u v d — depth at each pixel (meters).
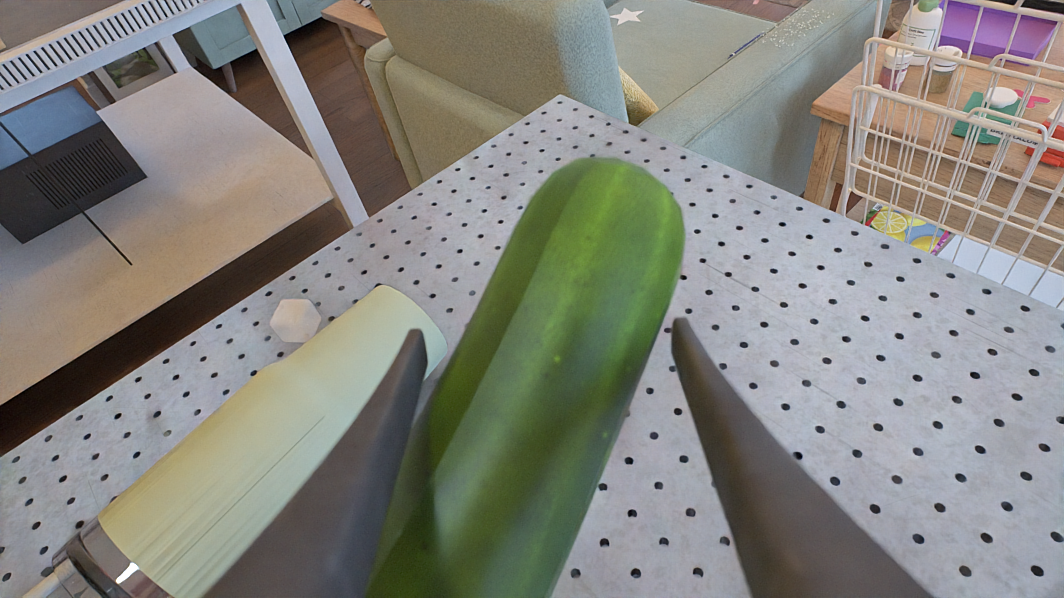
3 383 1.355
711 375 0.116
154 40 1.150
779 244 0.509
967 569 0.336
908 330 0.437
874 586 0.073
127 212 1.724
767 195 0.549
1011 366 0.407
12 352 1.416
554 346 0.122
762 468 0.092
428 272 0.552
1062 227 0.882
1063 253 0.903
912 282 0.464
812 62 1.115
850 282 0.476
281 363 0.394
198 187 1.752
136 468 0.462
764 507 0.086
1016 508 0.350
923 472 0.371
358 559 0.090
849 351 0.433
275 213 1.613
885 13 1.225
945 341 0.427
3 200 1.620
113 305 1.470
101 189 1.762
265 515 0.350
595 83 0.894
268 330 0.535
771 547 0.081
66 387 1.646
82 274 1.569
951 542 0.344
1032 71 0.999
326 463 0.099
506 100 1.075
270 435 0.357
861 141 0.969
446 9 0.994
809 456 0.388
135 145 1.970
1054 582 0.324
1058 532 0.339
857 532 0.080
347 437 0.105
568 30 0.823
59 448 0.485
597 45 0.852
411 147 1.457
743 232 0.524
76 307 1.487
